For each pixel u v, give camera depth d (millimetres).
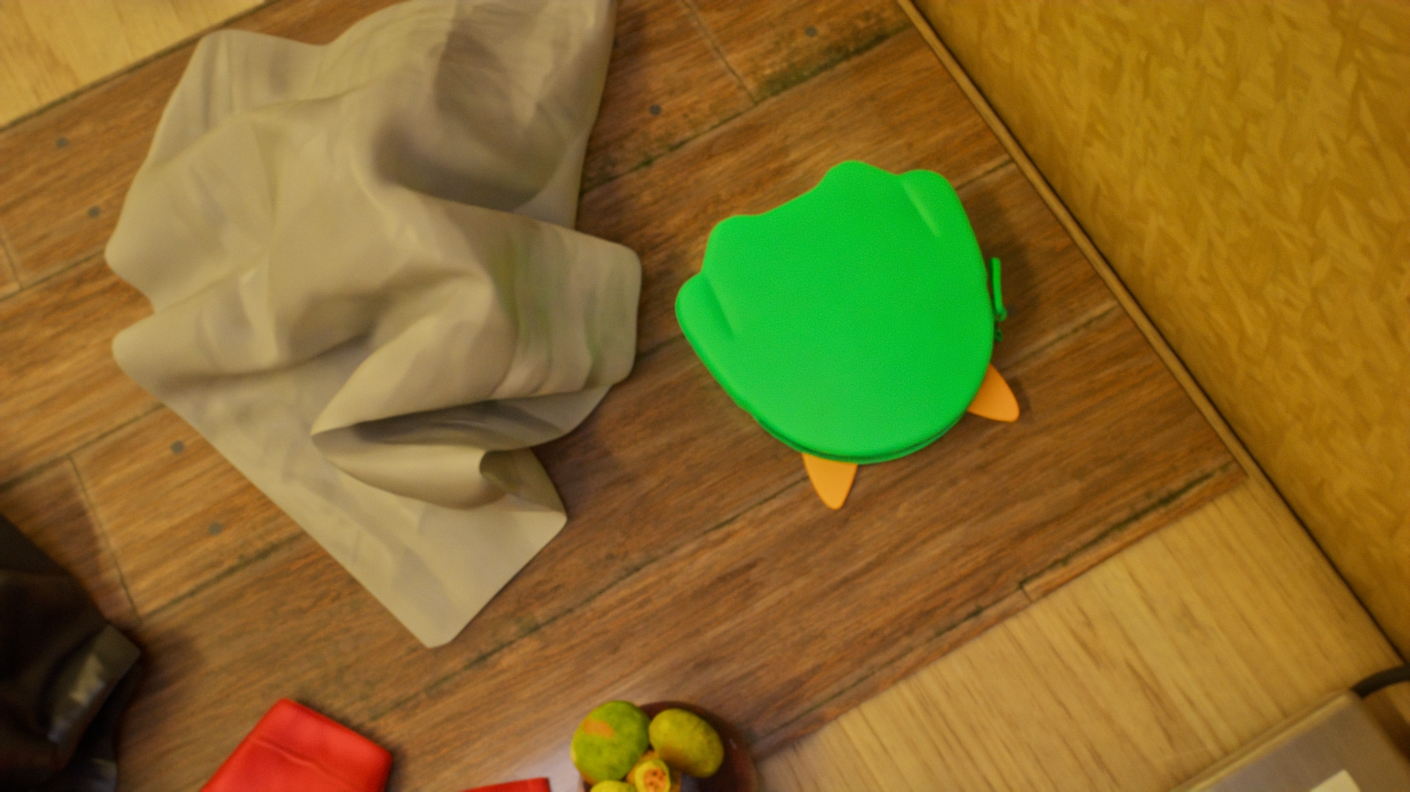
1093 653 501
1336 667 497
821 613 507
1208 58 423
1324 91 381
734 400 525
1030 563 511
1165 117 463
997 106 578
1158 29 440
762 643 504
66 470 534
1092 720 494
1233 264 471
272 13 601
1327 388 457
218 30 599
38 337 553
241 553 521
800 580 511
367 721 499
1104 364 536
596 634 507
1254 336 483
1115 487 520
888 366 511
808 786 489
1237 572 510
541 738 495
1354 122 376
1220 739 490
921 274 518
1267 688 495
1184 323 525
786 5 595
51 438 539
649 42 591
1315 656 499
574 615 510
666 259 556
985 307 515
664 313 549
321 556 520
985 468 523
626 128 577
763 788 489
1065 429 528
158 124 584
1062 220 559
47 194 575
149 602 516
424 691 502
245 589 516
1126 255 540
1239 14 398
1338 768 464
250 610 514
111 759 491
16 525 527
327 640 509
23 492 532
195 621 513
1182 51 434
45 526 527
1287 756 466
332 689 503
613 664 503
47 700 477
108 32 603
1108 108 494
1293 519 516
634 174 570
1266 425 507
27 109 591
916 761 491
